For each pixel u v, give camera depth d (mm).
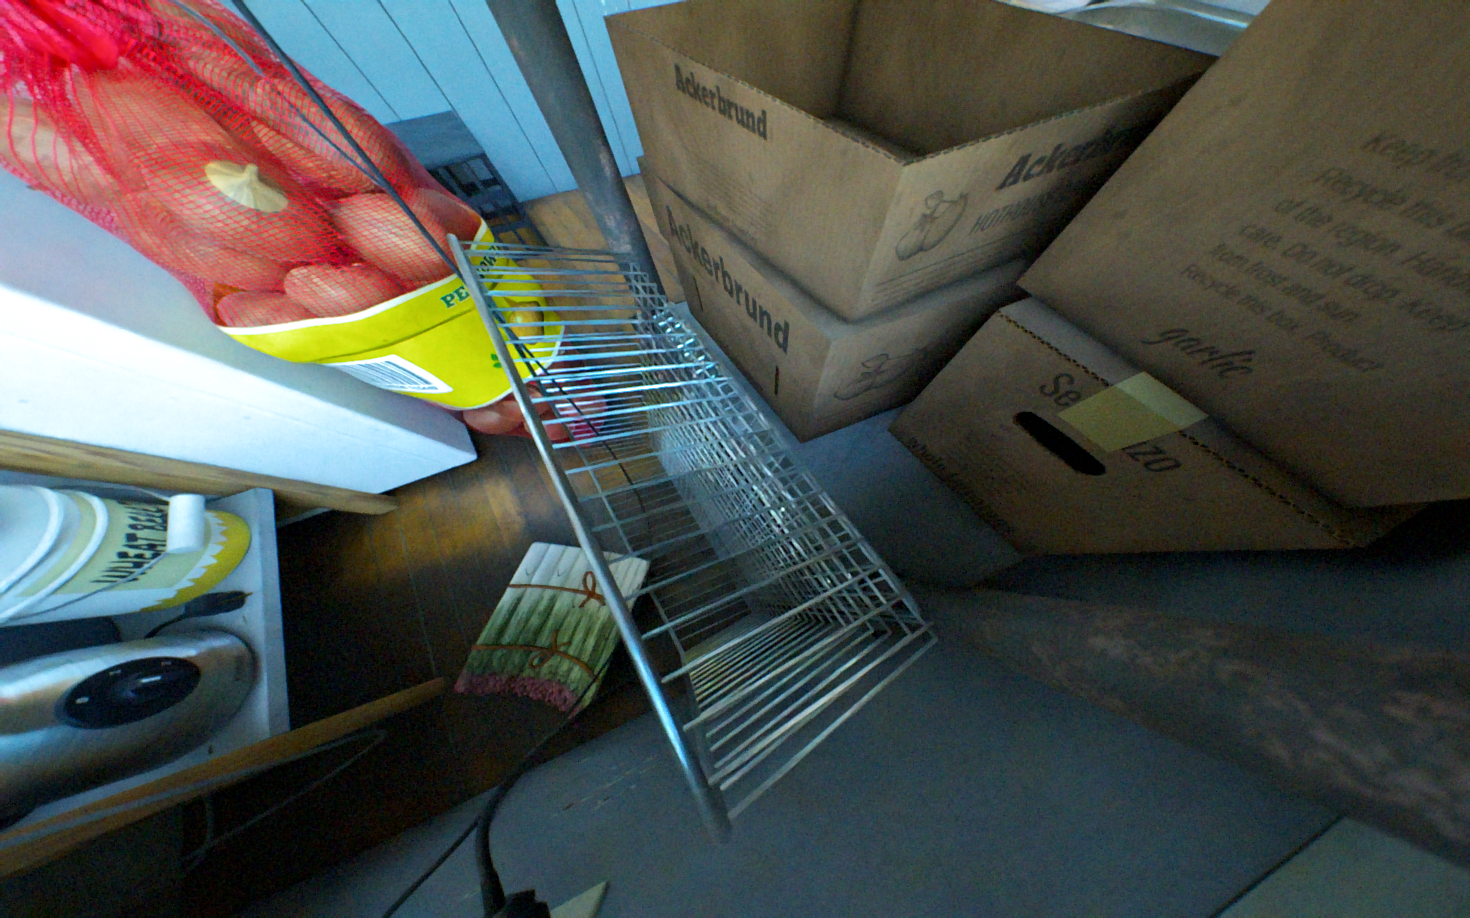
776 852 180
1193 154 159
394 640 588
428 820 482
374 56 808
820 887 152
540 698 533
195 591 424
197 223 264
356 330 369
